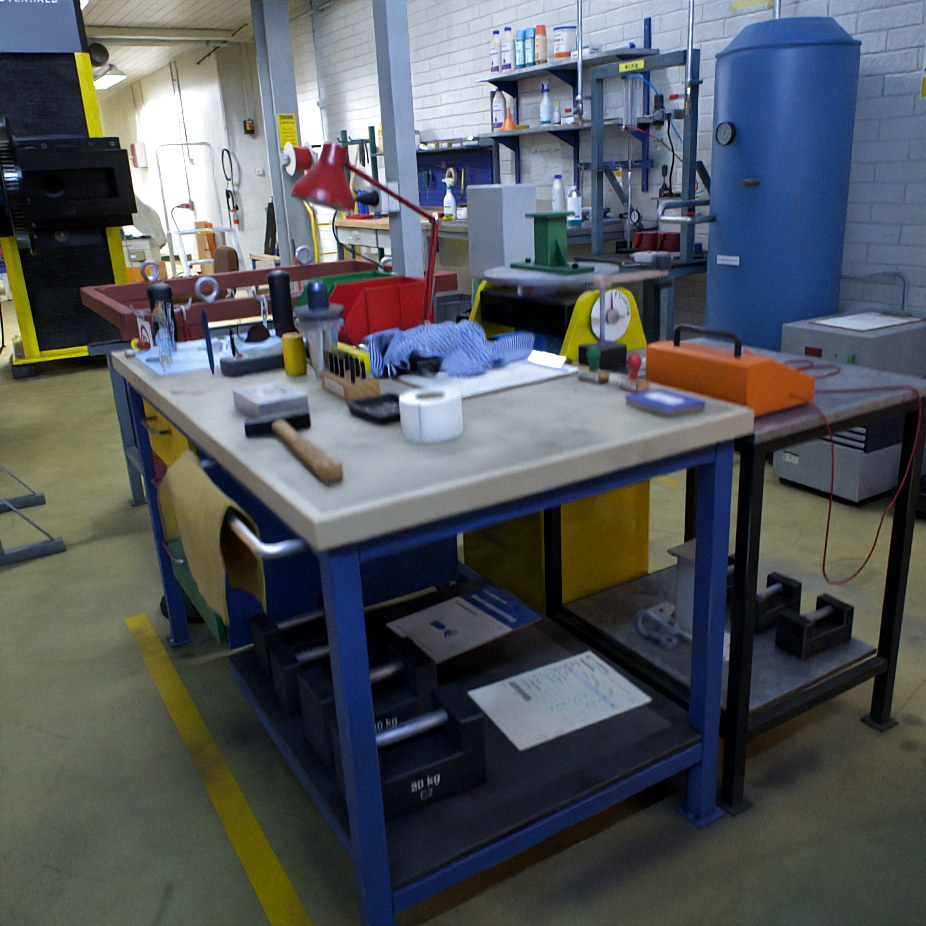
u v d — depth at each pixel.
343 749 1.199
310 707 1.549
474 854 1.353
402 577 2.117
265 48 7.170
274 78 6.990
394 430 1.380
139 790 1.806
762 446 1.436
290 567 1.954
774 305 3.237
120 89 14.003
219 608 1.288
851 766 1.763
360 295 2.031
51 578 2.806
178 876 1.577
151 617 2.520
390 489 1.127
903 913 1.421
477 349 1.758
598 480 1.283
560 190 4.423
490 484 1.155
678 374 1.562
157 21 8.222
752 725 1.637
